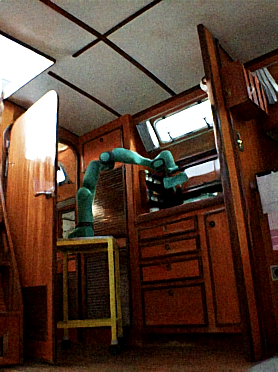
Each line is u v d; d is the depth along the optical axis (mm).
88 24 2254
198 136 2942
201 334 2270
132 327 2576
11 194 2645
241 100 2114
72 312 3123
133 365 1758
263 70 2475
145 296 2550
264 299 1864
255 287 1798
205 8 2157
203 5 2136
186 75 2729
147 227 2683
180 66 2641
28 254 2276
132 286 2689
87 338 2851
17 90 2832
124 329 2637
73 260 3277
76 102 3057
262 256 1995
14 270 2112
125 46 2458
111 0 2080
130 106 3100
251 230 1926
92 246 2700
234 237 1778
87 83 2825
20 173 2604
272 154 2673
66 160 3798
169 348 2271
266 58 2495
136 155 2813
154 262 2565
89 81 2802
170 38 2390
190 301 2313
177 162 3132
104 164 2734
